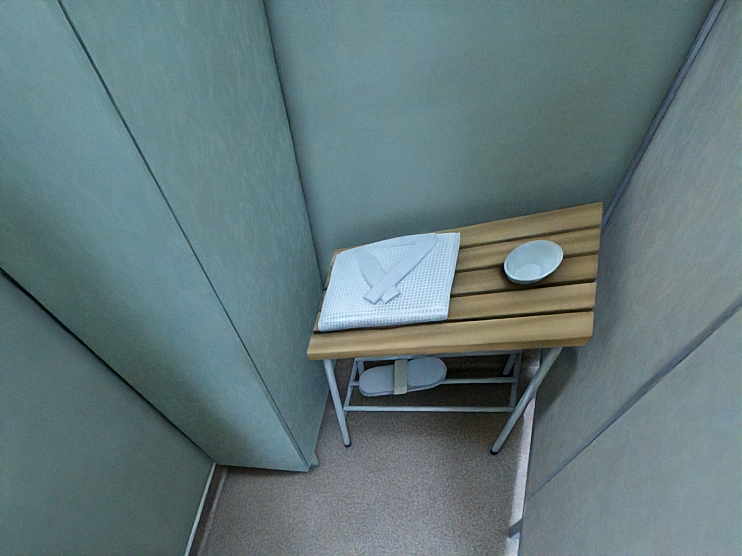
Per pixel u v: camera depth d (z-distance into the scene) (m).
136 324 0.599
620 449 0.473
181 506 1.113
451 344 0.643
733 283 0.333
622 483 0.455
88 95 0.312
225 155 0.481
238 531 1.220
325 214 0.767
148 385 0.795
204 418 0.893
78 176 0.382
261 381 0.696
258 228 0.589
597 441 0.540
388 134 0.617
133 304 0.554
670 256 0.439
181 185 0.416
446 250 0.659
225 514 1.258
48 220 0.444
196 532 1.211
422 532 1.002
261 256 0.613
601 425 0.534
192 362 0.669
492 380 0.891
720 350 0.334
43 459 0.682
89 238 0.455
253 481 1.255
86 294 0.557
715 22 0.433
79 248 0.474
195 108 0.417
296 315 0.799
